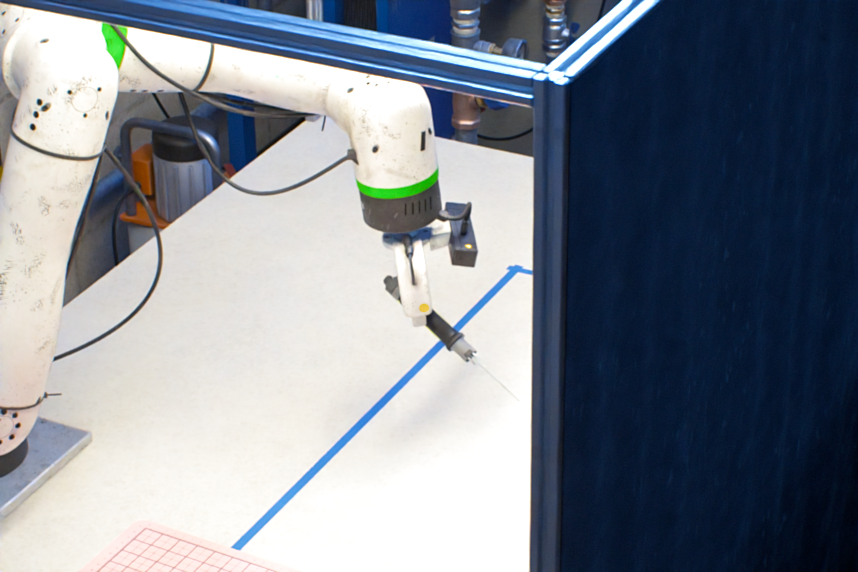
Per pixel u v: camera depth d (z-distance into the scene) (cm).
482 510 276.2
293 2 518.1
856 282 196.3
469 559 267.3
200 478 283.0
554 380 135.8
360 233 339.9
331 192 352.0
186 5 137.5
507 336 312.7
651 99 137.4
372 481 282.0
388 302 321.5
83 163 247.8
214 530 273.1
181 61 267.1
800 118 167.7
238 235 339.9
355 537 271.5
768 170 163.1
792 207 171.0
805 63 165.8
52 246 251.1
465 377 303.4
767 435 179.7
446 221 285.3
